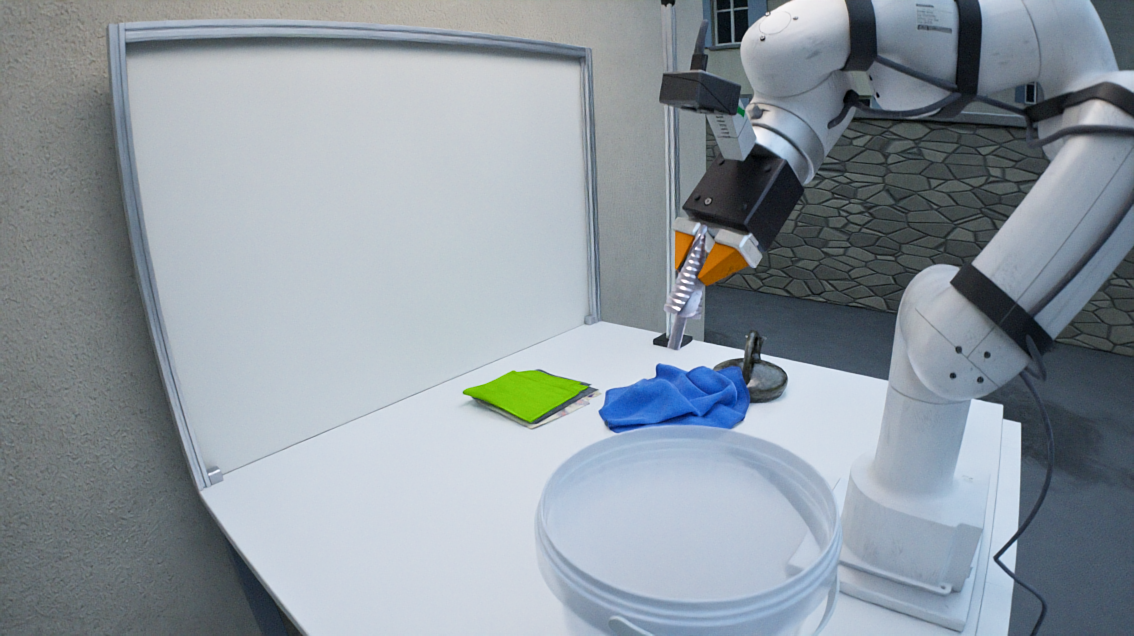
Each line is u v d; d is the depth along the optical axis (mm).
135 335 649
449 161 938
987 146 3410
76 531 601
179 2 602
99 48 538
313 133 742
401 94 839
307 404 810
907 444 459
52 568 572
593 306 1302
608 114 1354
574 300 1261
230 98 639
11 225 499
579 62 1137
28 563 544
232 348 706
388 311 899
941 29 332
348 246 822
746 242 402
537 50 1020
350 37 745
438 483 704
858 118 3980
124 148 539
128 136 536
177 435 713
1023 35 323
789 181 412
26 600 539
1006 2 325
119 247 615
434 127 900
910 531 451
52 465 572
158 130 577
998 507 568
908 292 438
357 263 840
